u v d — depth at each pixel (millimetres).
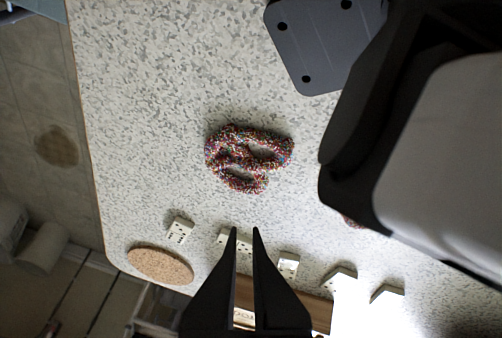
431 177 103
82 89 351
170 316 1960
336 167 152
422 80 127
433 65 124
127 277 2440
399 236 152
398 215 110
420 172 107
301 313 190
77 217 2210
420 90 125
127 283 2429
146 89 331
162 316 2354
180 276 576
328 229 408
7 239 2352
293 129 321
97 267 2442
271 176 370
